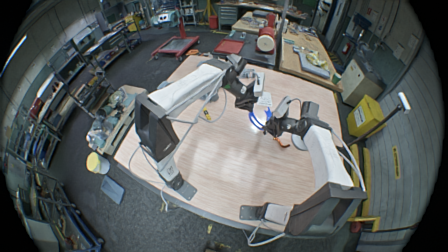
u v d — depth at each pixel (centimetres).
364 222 66.2
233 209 48.7
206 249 91.6
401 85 61.8
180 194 51.5
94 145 136.0
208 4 313.7
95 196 113.2
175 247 93.0
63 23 144.8
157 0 491.1
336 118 70.9
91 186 119.9
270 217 31.7
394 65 73.7
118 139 159.7
